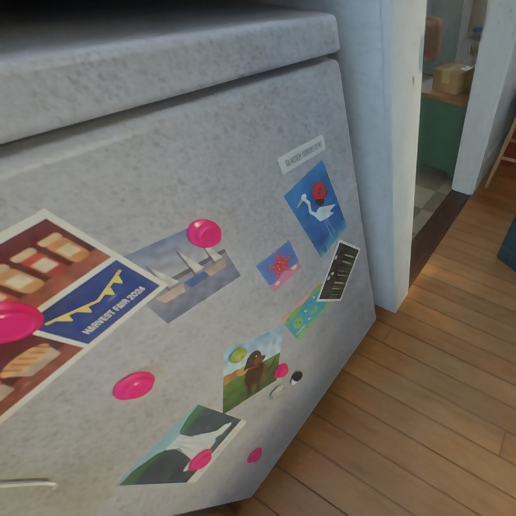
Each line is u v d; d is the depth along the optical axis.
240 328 0.358
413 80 0.469
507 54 1.056
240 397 0.418
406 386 0.874
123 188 0.196
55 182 0.167
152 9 0.245
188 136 0.219
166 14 0.234
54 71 0.148
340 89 0.347
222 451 0.432
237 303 0.336
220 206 0.267
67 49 0.152
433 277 1.179
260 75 0.268
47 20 0.194
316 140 0.343
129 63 0.172
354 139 0.525
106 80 0.166
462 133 1.371
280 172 0.315
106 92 0.168
